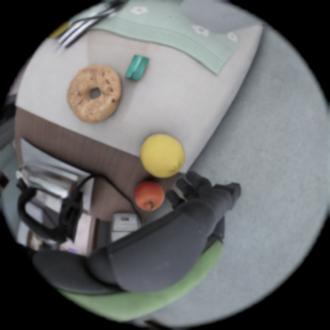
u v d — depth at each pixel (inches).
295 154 2.45
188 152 8.11
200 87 5.79
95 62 3.48
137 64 3.64
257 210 3.63
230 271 2.71
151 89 5.34
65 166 5.93
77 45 2.02
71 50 2.05
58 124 4.83
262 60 3.85
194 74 5.26
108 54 3.45
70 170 6.21
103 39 2.59
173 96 5.83
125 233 8.43
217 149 7.60
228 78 5.61
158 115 6.24
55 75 2.62
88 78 3.36
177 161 4.34
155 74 4.90
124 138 6.49
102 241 39.00
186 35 3.44
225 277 2.61
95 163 7.18
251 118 5.45
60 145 5.59
